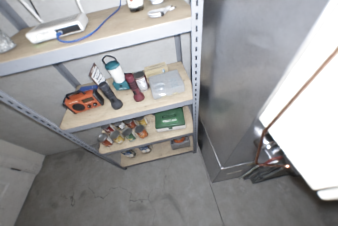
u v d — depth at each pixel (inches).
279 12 8.64
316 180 9.26
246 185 47.73
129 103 31.74
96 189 54.44
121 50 34.70
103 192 53.34
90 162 62.27
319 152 8.61
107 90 26.97
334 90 7.09
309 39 7.46
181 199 48.01
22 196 55.04
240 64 14.11
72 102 29.40
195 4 15.94
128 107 30.95
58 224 48.83
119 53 35.20
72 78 37.95
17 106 22.42
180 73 36.09
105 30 18.79
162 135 43.08
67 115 32.35
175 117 42.74
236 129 18.58
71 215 50.01
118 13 23.51
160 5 22.68
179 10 19.45
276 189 45.75
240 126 17.26
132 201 49.90
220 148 27.86
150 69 36.03
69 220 49.10
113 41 17.51
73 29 18.96
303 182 45.85
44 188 57.87
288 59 8.79
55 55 17.52
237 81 15.45
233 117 18.62
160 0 23.70
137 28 17.38
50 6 25.81
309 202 42.46
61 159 65.56
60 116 48.89
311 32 7.20
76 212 50.38
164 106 29.70
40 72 35.22
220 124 24.44
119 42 17.74
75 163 63.09
